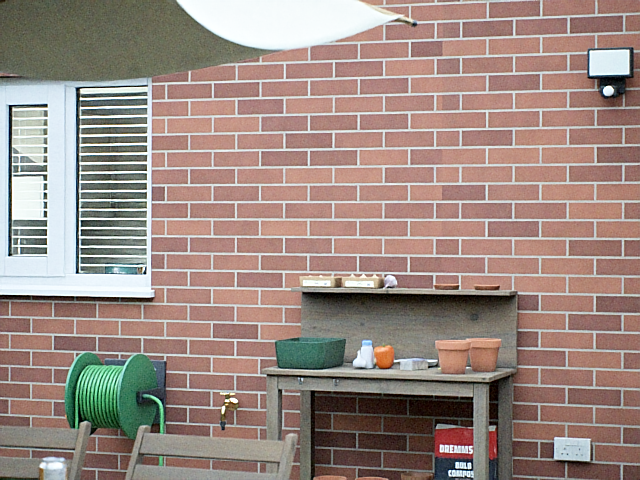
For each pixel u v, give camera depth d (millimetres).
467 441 6605
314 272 7119
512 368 6771
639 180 6642
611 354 6682
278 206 7176
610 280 6683
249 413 7224
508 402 6741
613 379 6679
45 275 7627
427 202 6945
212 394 7284
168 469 4443
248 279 7225
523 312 6805
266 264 7195
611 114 6680
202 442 4448
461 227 6895
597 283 6701
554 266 6761
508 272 6827
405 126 6978
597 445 6702
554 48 6759
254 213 7214
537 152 6784
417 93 6959
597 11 6699
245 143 7228
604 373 6692
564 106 6745
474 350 6593
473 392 6403
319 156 7110
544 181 6774
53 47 4301
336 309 7043
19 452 7617
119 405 6981
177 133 7340
